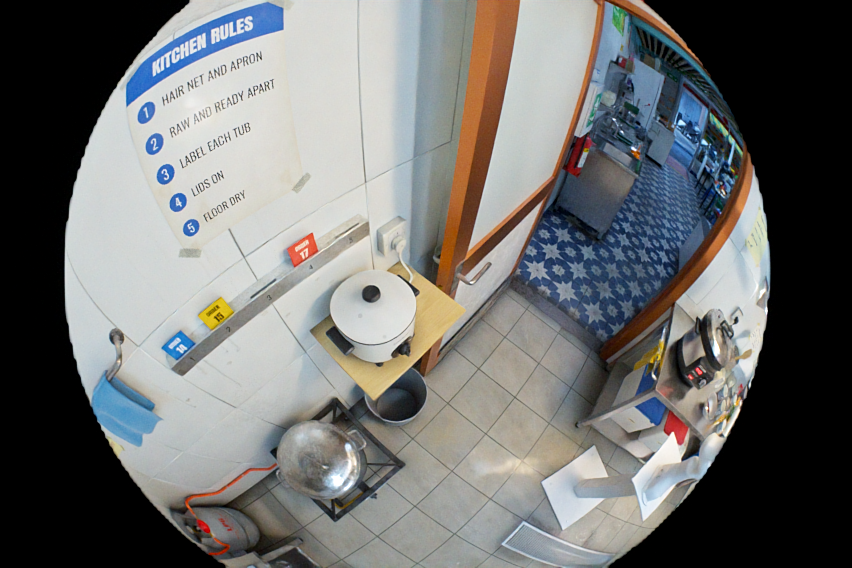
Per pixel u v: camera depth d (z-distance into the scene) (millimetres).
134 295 300
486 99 458
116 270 251
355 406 1561
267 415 862
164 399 433
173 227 322
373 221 726
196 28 156
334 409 1153
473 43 382
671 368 882
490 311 2003
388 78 471
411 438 1463
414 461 1377
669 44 1327
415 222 888
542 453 1390
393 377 716
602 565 586
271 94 331
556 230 2566
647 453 1134
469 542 1045
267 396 798
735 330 754
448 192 930
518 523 1105
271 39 264
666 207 3178
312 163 479
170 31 117
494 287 1721
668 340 974
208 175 331
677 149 5668
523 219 1230
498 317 1975
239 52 243
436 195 885
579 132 1449
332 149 494
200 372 511
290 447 807
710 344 675
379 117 525
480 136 525
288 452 795
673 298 1122
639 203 3091
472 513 1173
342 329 631
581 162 1988
